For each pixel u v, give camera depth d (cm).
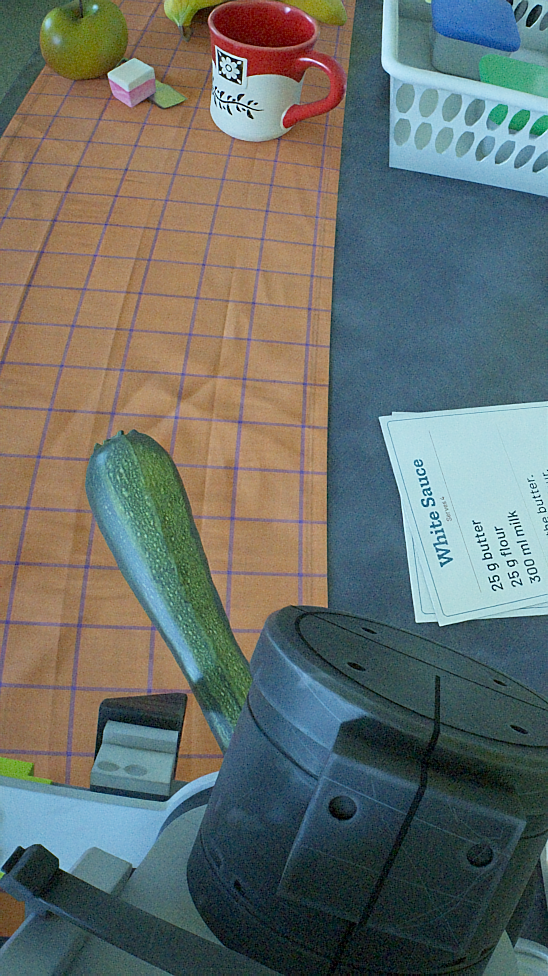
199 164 52.5
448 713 9.5
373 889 7.5
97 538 35.9
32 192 45.1
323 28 69.2
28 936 6.3
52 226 44.4
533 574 45.1
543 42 81.8
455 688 11.0
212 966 6.3
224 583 37.6
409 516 43.9
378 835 7.6
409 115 55.0
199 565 26.1
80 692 31.8
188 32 59.2
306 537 40.8
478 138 58.4
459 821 7.7
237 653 26.3
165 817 16.8
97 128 50.5
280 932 8.4
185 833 10.8
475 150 59.7
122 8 59.9
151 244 46.9
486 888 7.8
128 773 17.5
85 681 32.1
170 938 6.4
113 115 51.9
